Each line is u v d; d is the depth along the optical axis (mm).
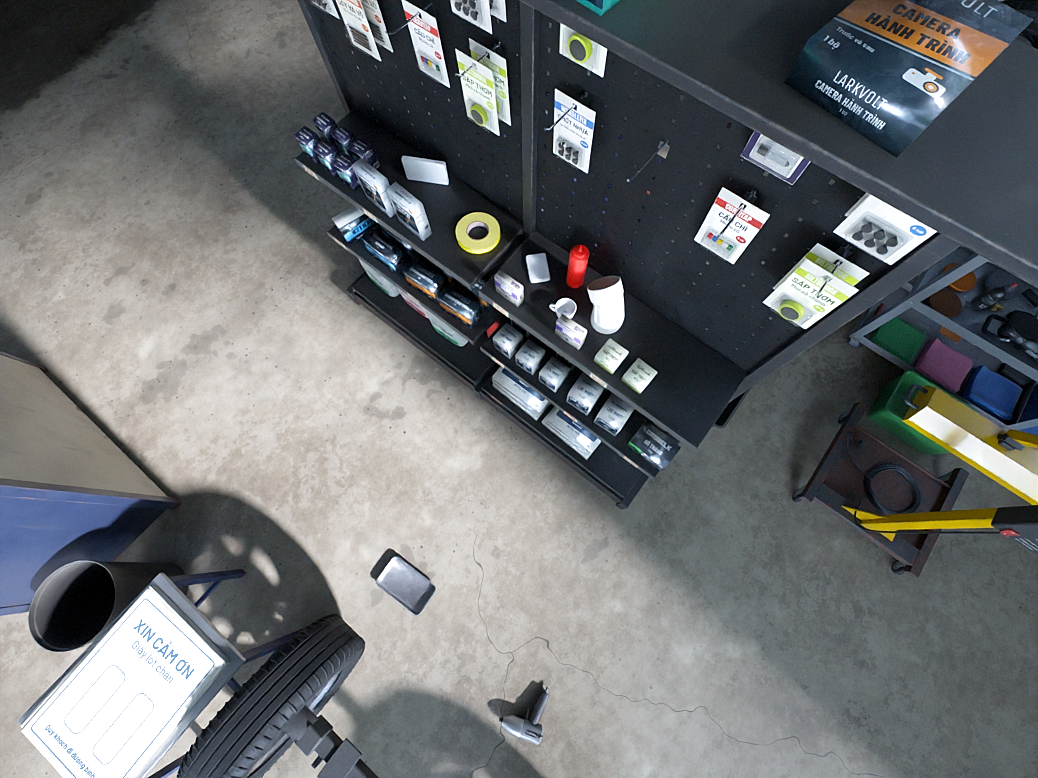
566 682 1970
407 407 2344
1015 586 2092
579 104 984
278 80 3026
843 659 2000
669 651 2008
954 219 484
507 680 1972
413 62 1302
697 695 1957
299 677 1501
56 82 3016
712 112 854
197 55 3093
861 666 1992
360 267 2594
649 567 2113
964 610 2061
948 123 525
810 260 917
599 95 986
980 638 2026
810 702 1950
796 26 572
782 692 1961
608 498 2207
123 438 2291
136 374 2395
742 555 2130
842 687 1967
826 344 2456
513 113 1200
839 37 496
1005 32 499
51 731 1464
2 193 2744
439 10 1090
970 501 2207
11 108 2947
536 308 1485
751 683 1971
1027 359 1941
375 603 2063
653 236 1220
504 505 2196
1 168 2800
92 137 2876
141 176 2785
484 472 2244
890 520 1879
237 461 2257
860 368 2415
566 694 1957
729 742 1905
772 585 2090
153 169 2801
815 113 529
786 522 2175
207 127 2903
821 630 2034
